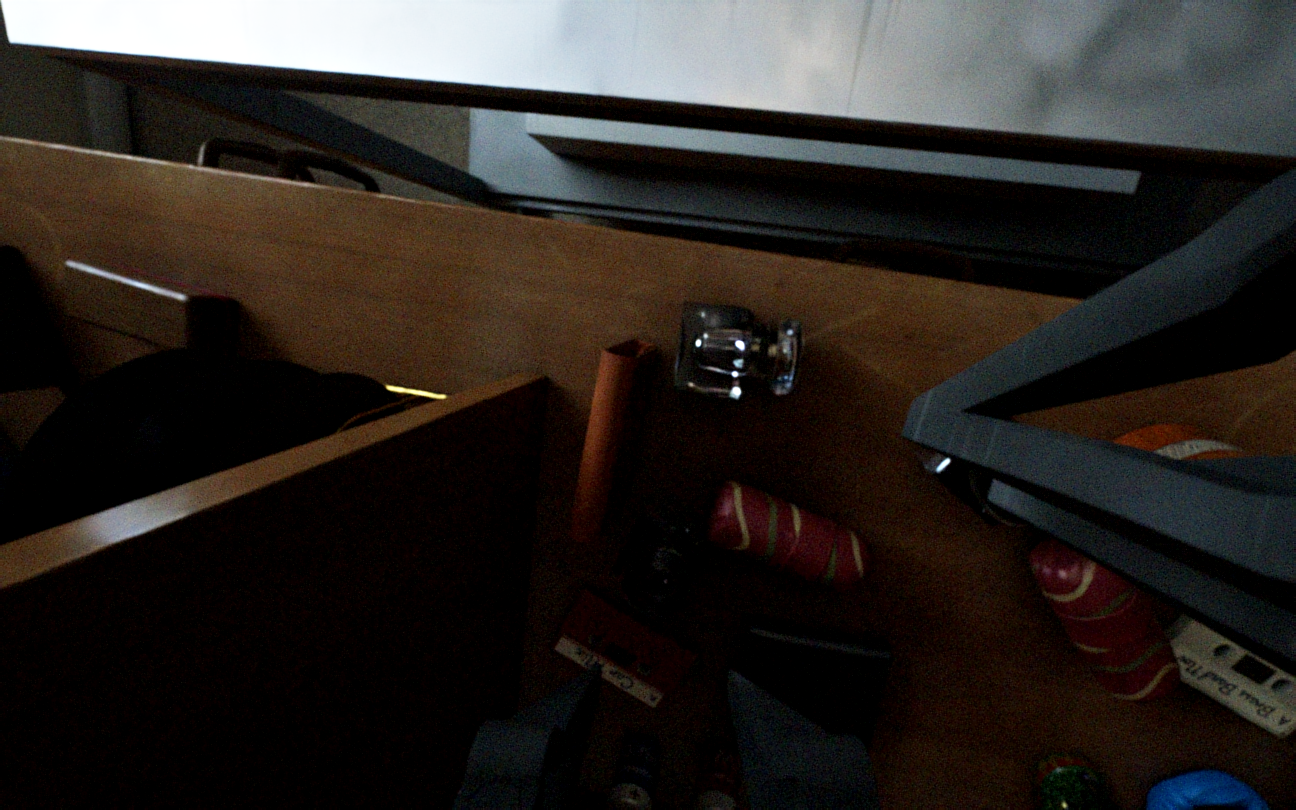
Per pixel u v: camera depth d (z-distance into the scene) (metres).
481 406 0.267
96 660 0.112
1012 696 0.366
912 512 0.344
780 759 0.148
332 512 0.175
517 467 0.332
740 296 0.325
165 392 0.288
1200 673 0.333
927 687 0.374
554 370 0.356
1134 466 0.066
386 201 0.343
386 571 0.212
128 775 0.124
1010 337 0.308
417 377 0.372
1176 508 0.061
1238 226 0.068
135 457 0.238
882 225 0.768
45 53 0.336
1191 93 0.246
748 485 0.356
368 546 0.197
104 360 0.409
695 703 0.408
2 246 0.387
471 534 0.284
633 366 0.268
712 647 0.393
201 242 0.371
